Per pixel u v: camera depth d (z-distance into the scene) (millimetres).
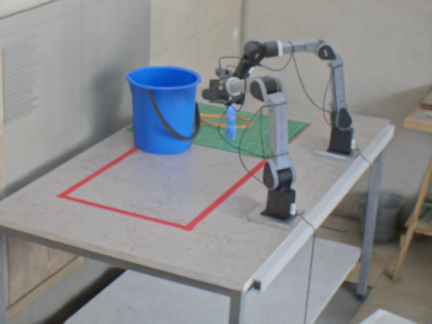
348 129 3544
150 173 3384
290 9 4856
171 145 3543
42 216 3031
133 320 3578
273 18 4915
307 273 3946
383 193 4834
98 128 3822
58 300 3770
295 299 3741
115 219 3024
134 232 2940
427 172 4121
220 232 2950
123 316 3604
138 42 3995
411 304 4139
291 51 3419
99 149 3590
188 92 3499
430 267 4469
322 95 4894
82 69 3637
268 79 2986
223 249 2842
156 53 4202
